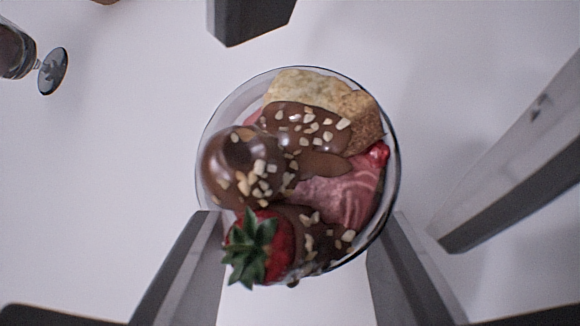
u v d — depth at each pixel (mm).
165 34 240
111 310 222
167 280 69
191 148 220
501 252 164
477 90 179
